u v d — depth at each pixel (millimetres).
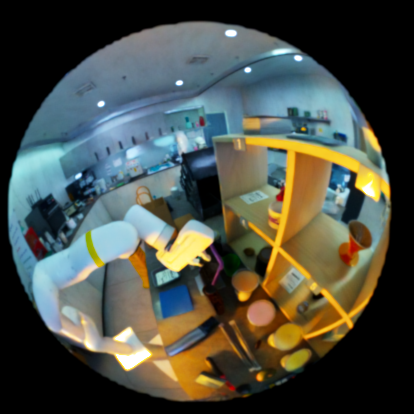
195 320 445
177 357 305
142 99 2474
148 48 596
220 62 1298
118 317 1150
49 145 1458
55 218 1163
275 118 300
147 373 541
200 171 818
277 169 1607
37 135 756
